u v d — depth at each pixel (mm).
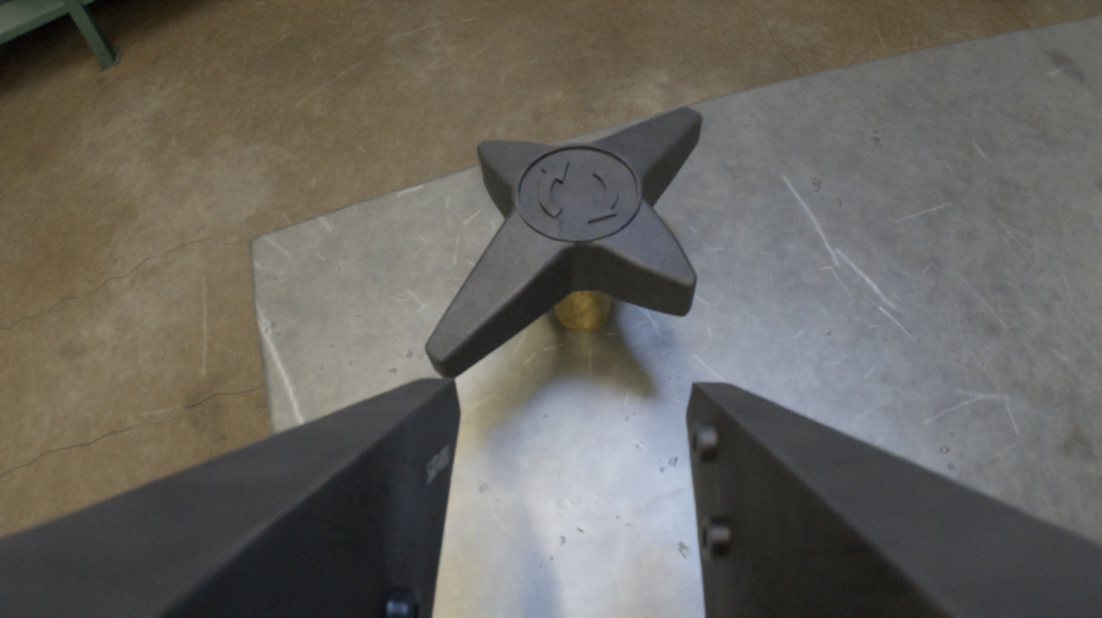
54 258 1330
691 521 168
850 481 56
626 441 181
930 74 255
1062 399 176
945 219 214
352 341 203
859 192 222
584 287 166
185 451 1072
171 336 1198
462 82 1515
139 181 1432
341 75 1565
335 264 218
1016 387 180
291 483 54
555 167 163
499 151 171
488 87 1500
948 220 214
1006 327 191
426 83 1523
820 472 59
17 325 1237
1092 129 236
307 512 51
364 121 1469
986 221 213
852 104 245
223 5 1809
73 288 1279
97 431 1097
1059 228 210
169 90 1608
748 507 75
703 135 239
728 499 85
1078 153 229
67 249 1340
